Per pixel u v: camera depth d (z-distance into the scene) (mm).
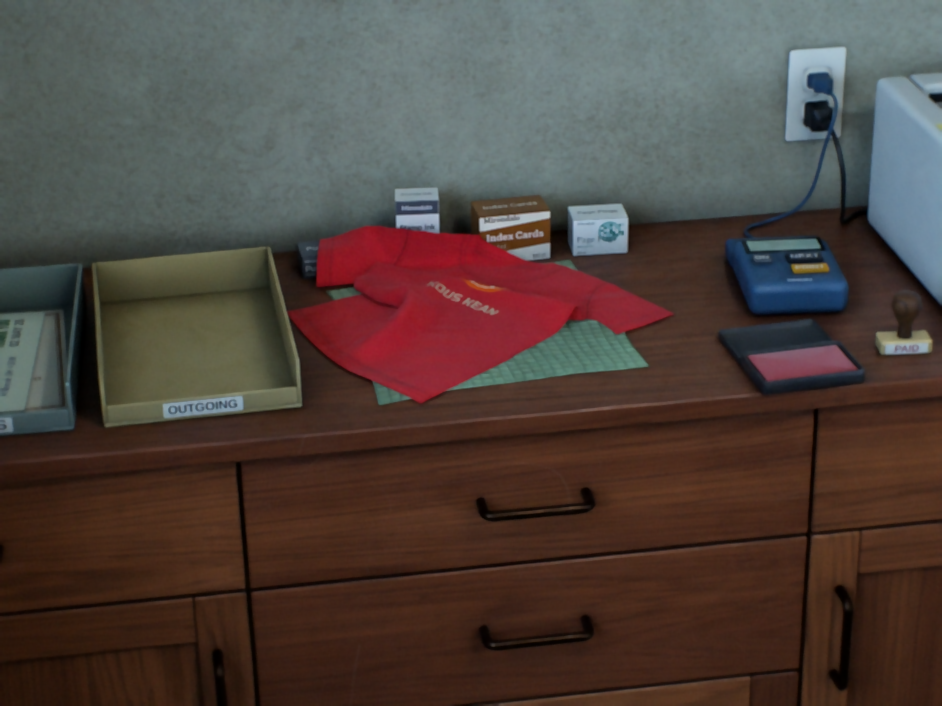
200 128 2373
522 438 2087
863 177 2527
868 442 2152
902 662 2293
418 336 2222
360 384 2129
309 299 2325
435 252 2386
